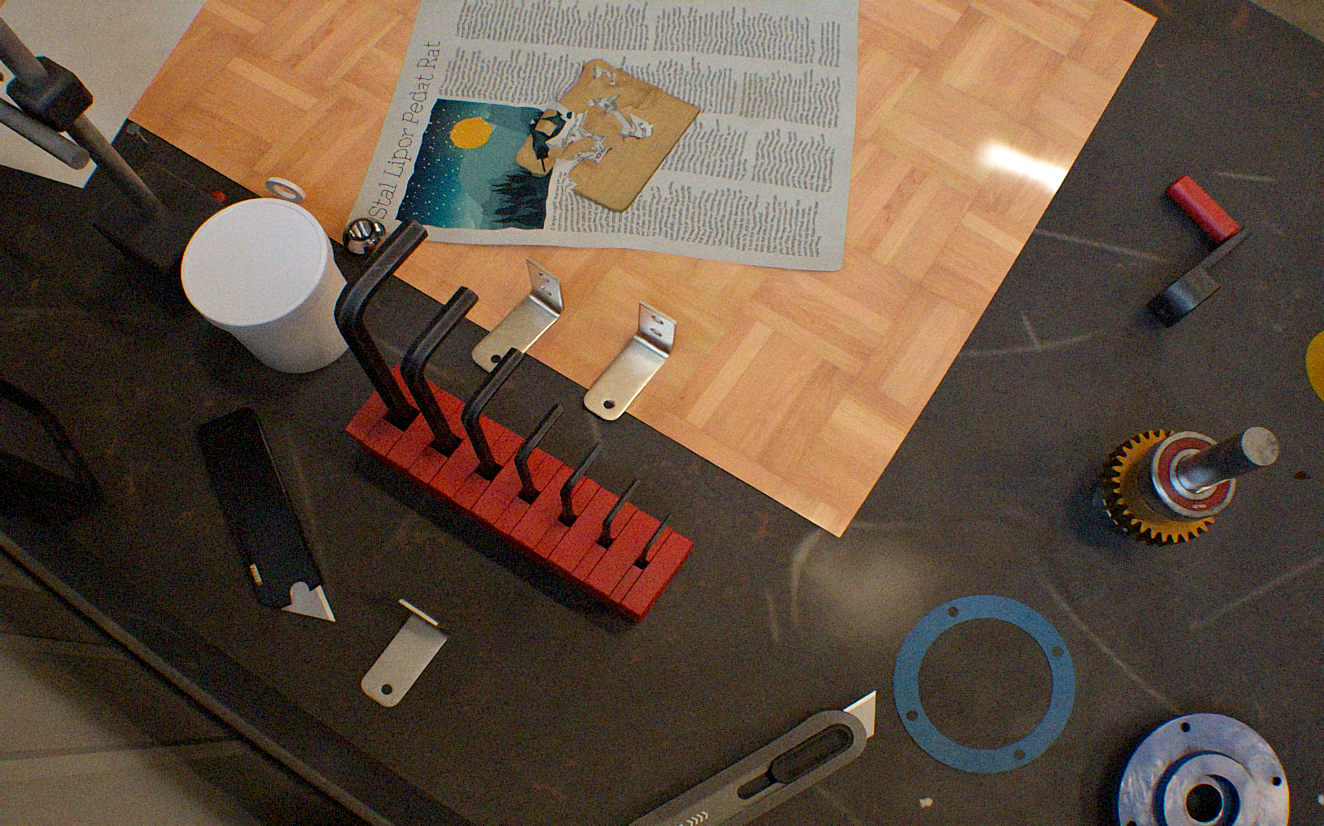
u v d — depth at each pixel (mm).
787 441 525
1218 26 625
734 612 499
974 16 616
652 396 531
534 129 572
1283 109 606
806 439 526
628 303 547
